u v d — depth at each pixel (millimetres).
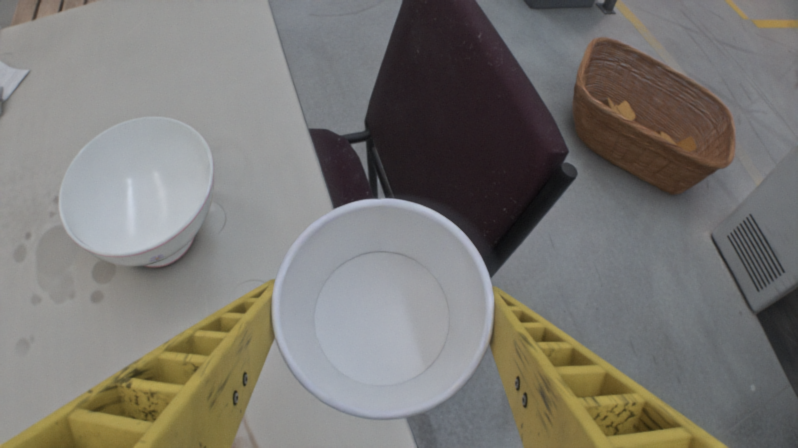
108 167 453
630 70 1619
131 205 466
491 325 149
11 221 470
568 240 1429
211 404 93
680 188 1525
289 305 159
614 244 1440
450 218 692
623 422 86
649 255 1433
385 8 1917
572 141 1640
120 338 425
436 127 695
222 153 547
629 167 1572
